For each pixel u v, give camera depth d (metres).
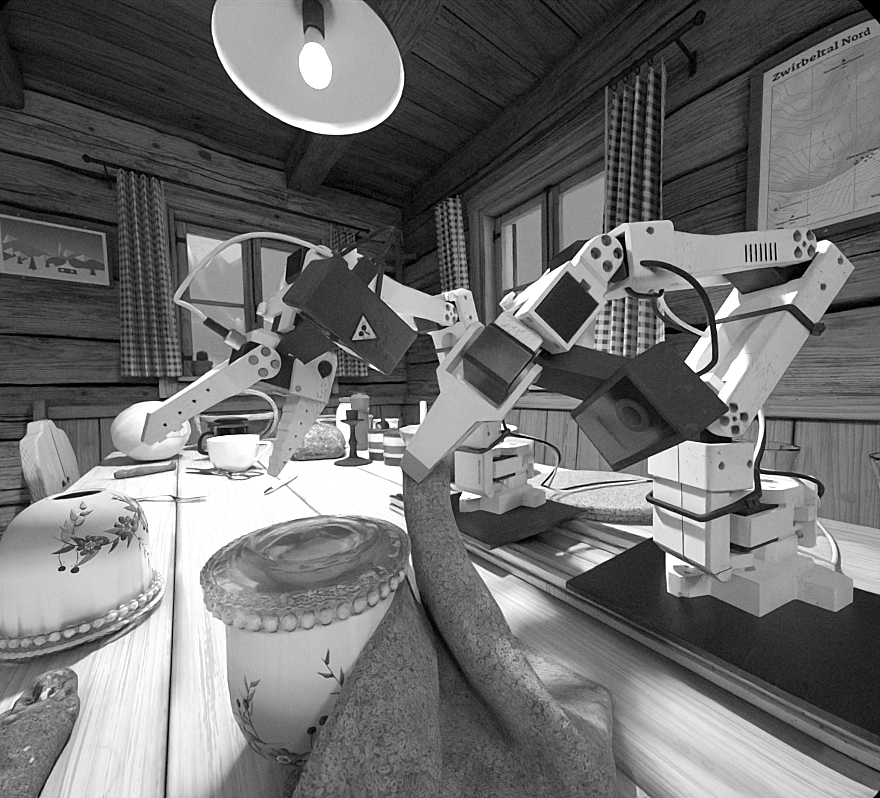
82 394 1.534
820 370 0.870
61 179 1.486
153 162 1.646
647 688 0.209
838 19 0.831
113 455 1.082
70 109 1.497
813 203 0.862
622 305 1.115
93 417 1.513
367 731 0.134
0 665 0.241
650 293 0.244
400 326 0.217
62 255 1.484
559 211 1.506
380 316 0.209
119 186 1.476
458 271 1.730
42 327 1.462
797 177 0.882
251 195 1.874
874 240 0.799
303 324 0.236
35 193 1.448
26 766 0.159
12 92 1.331
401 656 0.160
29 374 1.448
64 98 1.497
